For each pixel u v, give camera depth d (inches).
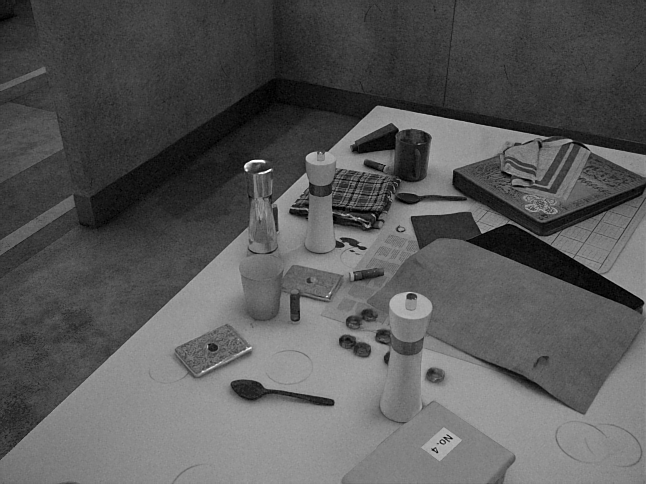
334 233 50.62
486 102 130.34
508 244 49.33
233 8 126.77
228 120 134.64
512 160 58.11
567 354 39.97
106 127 103.26
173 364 40.49
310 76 144.26
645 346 42.16
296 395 38.02
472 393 38.74
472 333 42.09
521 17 119.75
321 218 48.90
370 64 136.85
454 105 133.47
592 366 39.95
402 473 31.07
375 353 41.43
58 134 135.31
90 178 102.81
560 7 116.18
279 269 43.67
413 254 48.72
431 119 71.05
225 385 39.10
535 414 37.47
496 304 43.61
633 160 63.51
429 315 33.32
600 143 124.69
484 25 123.22
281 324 43.60
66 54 92.47
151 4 105.69
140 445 35.48
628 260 49.90
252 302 42.99
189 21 115.54
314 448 35.41
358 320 43.45
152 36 107.77
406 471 31.16
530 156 59.24
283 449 35.34
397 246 51.12
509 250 48.68
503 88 127.53
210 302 45.41
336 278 47.14
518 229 51.12
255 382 38.96
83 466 34.35
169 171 120.70
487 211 55.29
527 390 38.97
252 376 39.72
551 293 44.47
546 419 37.18
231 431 36.30
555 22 117.73
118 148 106.96
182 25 114.06
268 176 45.45
